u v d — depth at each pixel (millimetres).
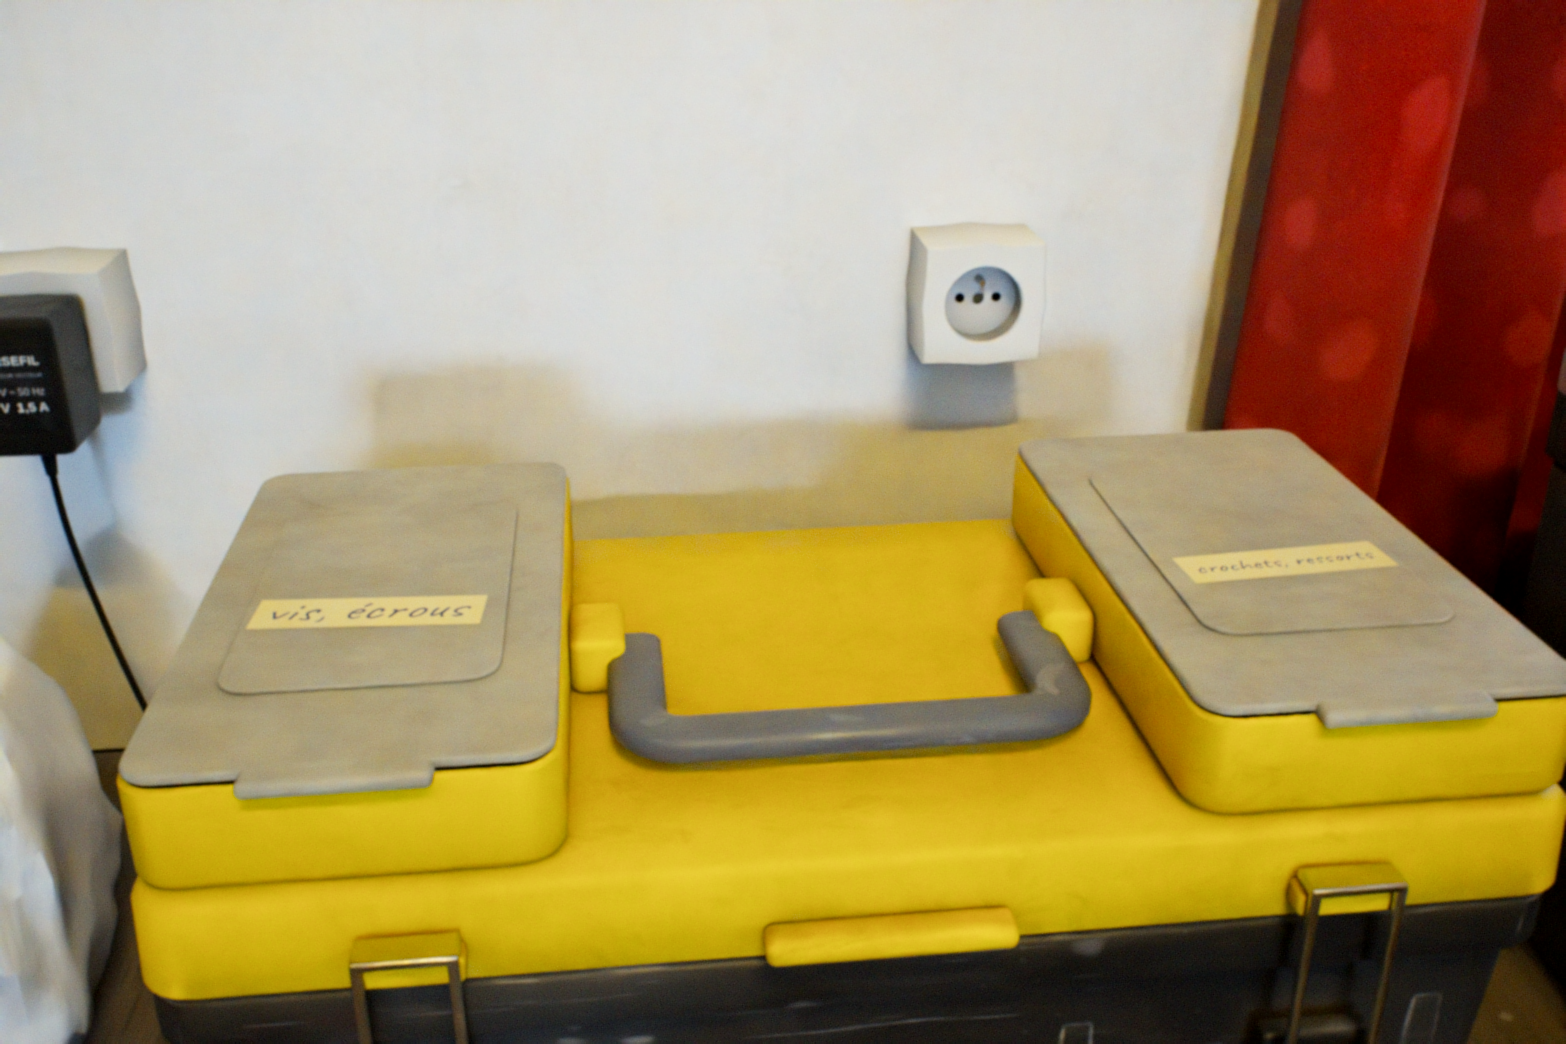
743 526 863
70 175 753
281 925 405
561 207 782
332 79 747
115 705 872
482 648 450
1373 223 720
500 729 411
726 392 830
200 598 850
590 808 439
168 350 793
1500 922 450
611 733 461
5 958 595
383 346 802
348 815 399
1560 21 696
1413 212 710
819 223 797
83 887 661
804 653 523
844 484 858
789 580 575
